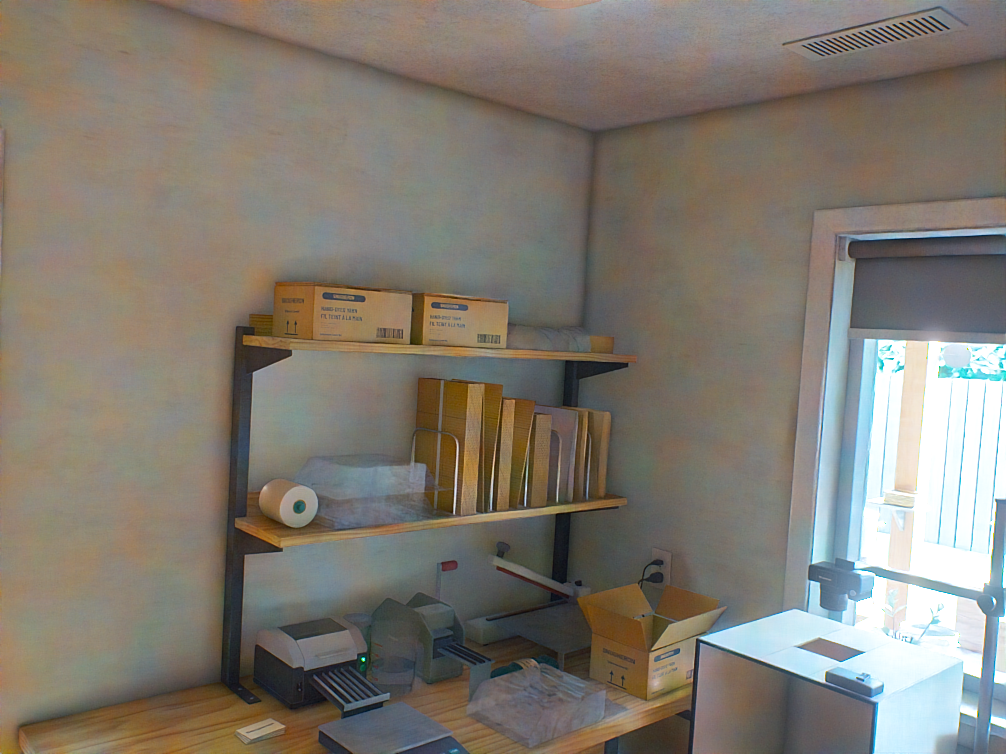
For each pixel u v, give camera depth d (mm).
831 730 2089
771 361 2311
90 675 1898
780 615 2108
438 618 2178
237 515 2029
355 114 2217
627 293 2683
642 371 2637
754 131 2356
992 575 1758
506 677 2105
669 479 2557
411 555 2443
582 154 2761
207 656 2071
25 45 1722
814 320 2205
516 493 2328
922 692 1739
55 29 1755
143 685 1976
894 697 1655
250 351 1999
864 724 2029
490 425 2266
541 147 2644
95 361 1854
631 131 2677
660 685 2148
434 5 1789
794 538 2239
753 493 2348
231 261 2034
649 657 2107
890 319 2124
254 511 2083
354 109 2214
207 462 2034
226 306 2034
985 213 1908
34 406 1784
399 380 2370
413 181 2349
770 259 2316
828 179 2196
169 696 1979
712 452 2447
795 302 2261
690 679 2241
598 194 2777
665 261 2576
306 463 2204
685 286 2521
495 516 2256
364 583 2347
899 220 2049
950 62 1945
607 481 2737
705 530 2462
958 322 2007
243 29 2006
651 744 2598
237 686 2045
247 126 2033
